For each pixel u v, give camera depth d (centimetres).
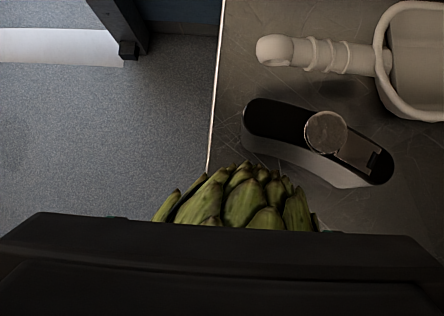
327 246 10.1
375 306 7.7
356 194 36.5
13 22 127.7
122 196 122.9
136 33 111.0
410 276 8.8
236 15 37.9
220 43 37.7
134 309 7.2
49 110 125.2
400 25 35.1
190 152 123.5
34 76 126.1
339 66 31.5
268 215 16.7
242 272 8.8
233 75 37.4
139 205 122.6
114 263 8.8
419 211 36.3
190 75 125.2
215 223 16.3
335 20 37.7
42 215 10.7
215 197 17.4
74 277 8.2
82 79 125.7
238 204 17.3
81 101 125.2
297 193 19.0
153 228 10.6
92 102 125.1
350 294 8.2
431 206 36.3
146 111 124.6
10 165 124.2
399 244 10.3
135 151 123.8
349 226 36.3
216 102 37.3
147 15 113.1
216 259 9.0
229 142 37.0
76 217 10.9
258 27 37.7
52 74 126.0
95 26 126.9
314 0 37.8
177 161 123.4
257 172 18.9
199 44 125.8
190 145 123.7
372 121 36.9
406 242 10.5
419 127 36.8
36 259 8.7
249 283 8.6
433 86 36.8
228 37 37.7
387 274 8.8
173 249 9.3
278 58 29.8
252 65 37.5
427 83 36.8
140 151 123.8
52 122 124.9
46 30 126.7
